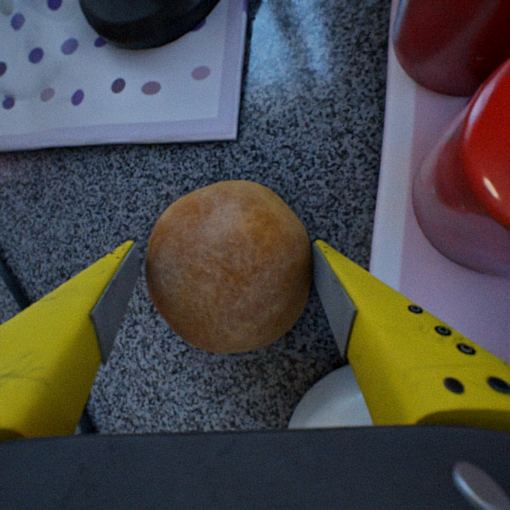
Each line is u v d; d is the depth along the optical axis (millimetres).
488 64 132
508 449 63
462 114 100
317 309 177
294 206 185
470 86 145
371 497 53
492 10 114
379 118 172
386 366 91
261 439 61
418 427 64
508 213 89
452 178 104
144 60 225
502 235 95
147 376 213
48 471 56
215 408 194
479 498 54
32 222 264
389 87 166
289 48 194
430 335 97
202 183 209
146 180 225
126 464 57
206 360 198
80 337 100
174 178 217
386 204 162
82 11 228
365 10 179
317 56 187
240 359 190
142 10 199
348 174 176
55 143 245
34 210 264
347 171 176
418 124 159
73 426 93
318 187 181
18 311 262
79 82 247
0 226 278
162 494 53
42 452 58
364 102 176
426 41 136
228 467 57
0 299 271
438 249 150
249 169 197
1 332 95
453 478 57
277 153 192
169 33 203
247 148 199
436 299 151
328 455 59
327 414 149
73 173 251
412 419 78
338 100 181
